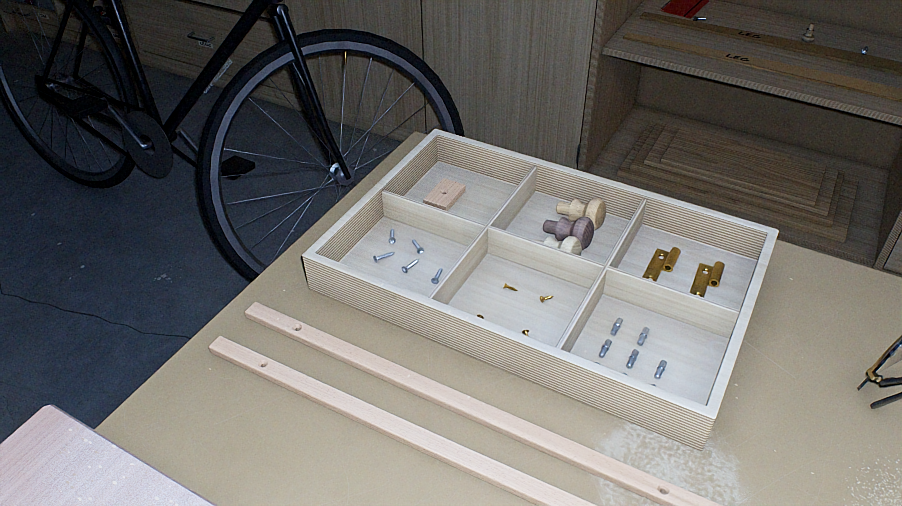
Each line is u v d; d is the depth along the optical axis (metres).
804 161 2.025
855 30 1.903
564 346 0.535
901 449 0.497
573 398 0.535
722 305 0.555
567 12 1.802
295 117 2.566
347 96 2.357
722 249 0.647
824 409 0.524
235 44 1.675
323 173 2.308
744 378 0.547
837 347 0.568
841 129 2.091
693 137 2.123
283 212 2.163
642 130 2.266
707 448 0.503
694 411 0.480
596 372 0.506
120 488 0.432
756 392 0.537
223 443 0.513
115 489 0.432
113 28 2.771
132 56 1.873
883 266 1.797
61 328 1.825
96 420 1.613
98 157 2.404
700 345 0.565
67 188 2.276
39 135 2.517
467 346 0.562
